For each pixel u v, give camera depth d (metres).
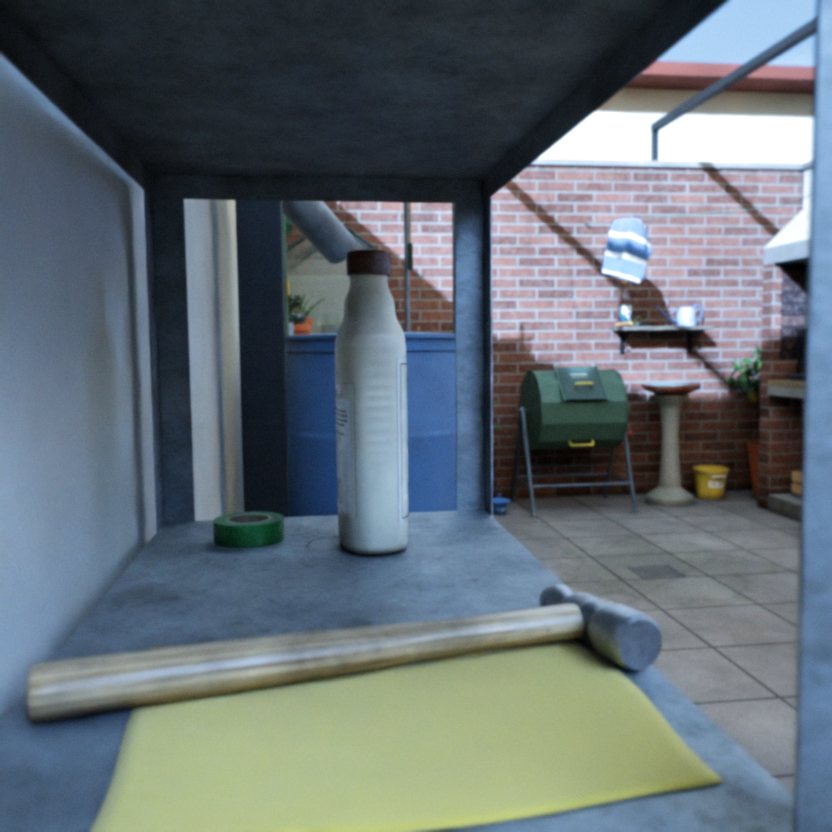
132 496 0.750
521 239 5.359
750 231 5.572
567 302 5.435
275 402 1.480
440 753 0.343
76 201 0.588
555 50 0.465
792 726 2.200
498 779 0.321
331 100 0.554
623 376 5.529
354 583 0.593
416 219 5.254
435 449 1.771
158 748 0.349
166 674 0.385
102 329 0.654
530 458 5.484
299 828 0.290
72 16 0.412
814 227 0.244
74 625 0.561
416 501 1.754
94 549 0.616
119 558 0.695
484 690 0.405
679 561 3.861
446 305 5.324
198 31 0.432
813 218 0.244
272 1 0.395
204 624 0.509
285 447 1.490
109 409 0.671
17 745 0.357
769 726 2.201
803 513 0.252
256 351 1.468
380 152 0.704
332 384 1.741
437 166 0.762
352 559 0.660
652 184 5.452
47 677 0.371
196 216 1.232
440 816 0.297
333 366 1.743
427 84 0.523
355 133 0.641
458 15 0.414
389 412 0.658
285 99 0.551
